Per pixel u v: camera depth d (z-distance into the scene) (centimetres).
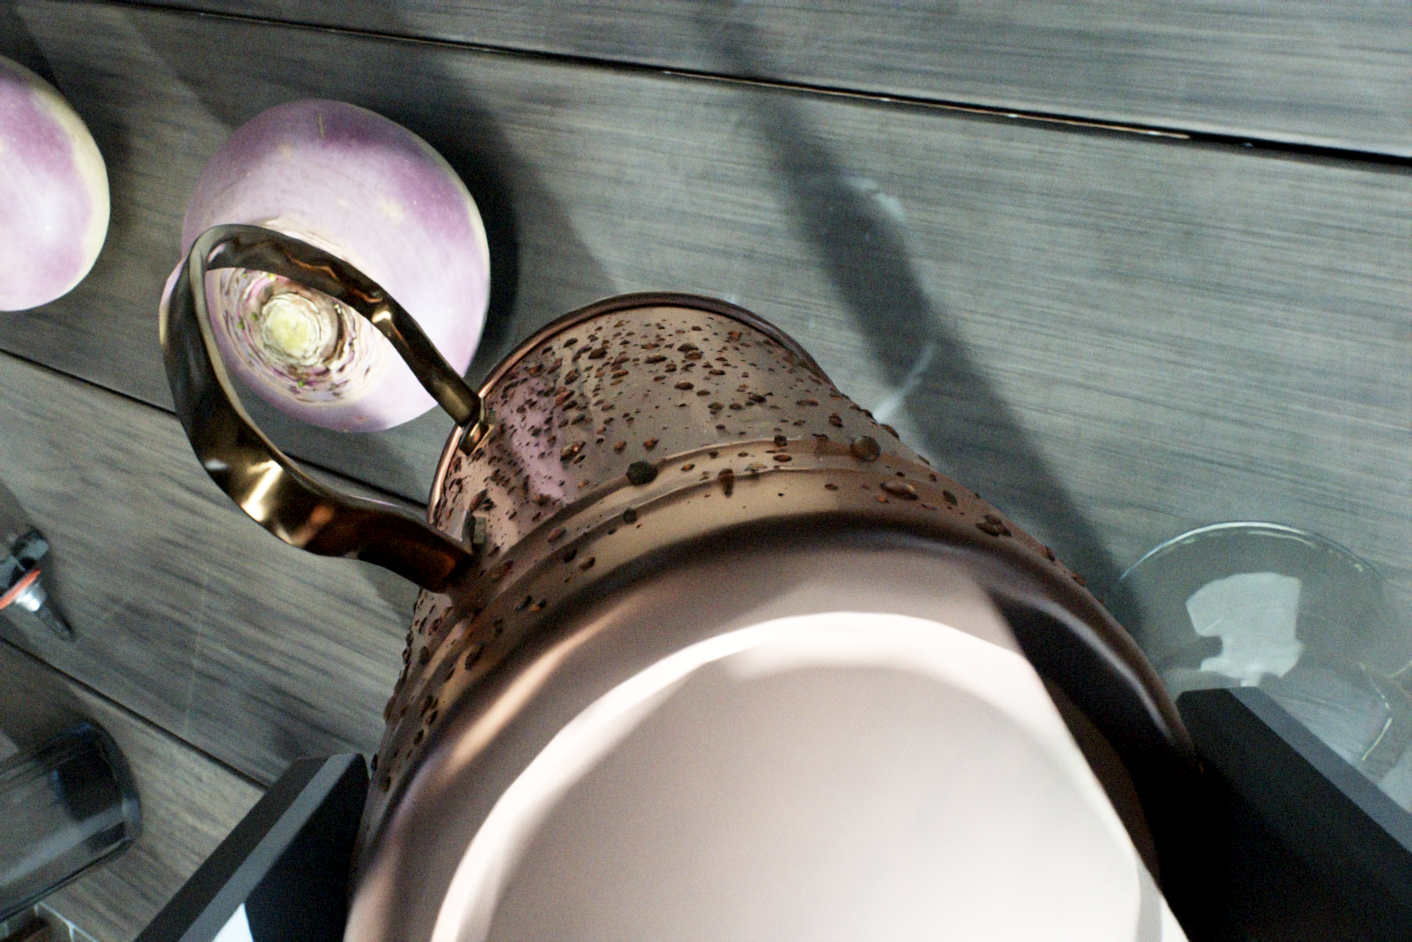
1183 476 31.9
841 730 8.2
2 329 60.5
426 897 7.9
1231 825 9.0
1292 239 29.3
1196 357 31.1
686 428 10.2
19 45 54.3
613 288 40.2
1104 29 30.4
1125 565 33.3
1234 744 9.3
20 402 61.2
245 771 58.2
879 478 8.7
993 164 32.6
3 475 63.7
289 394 38.6
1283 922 8.2
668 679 7.8
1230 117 29.4
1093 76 30.8
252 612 55.0
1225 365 30.7
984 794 8.6
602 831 8.1
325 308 36.2
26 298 50.1
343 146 35.4
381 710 51.7
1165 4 29.6
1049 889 8.9
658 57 37.3
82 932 226.7
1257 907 8.7
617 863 8.2
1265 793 8.6
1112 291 31.8
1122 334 31.9
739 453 9.2
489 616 8.4
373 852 7.9
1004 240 33.0
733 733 8.1
